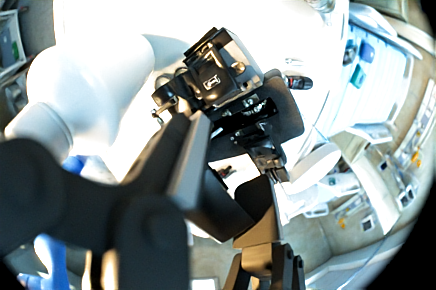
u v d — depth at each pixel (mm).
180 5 113
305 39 135
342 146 1264
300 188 146
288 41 137
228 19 124
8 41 433
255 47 141
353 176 1037
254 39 136
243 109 90
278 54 146
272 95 77
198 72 86
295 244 1585
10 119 649
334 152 107
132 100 75
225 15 121
